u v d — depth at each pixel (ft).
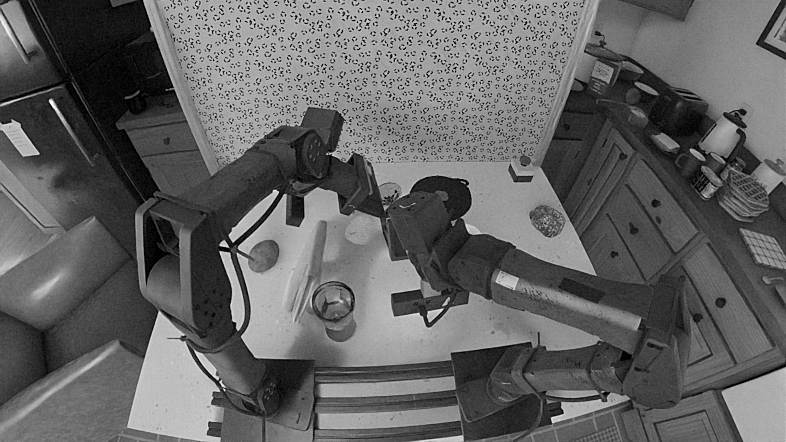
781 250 2.190
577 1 2.190
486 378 1.854
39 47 2.205
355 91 2.836
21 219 6.000
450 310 2.354
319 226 1.954
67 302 2.926
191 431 1.618
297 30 2.335
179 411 1.695
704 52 3.594
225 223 0.977
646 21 4.678
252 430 1.596
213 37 2.256
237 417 1.639
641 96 4.292
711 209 2.659
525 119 3.169
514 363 1.473
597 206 4.635
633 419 3.441
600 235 4.576
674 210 3.052
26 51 2.183
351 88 2.808
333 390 1.920
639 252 3.684
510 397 1.591
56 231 5.225
